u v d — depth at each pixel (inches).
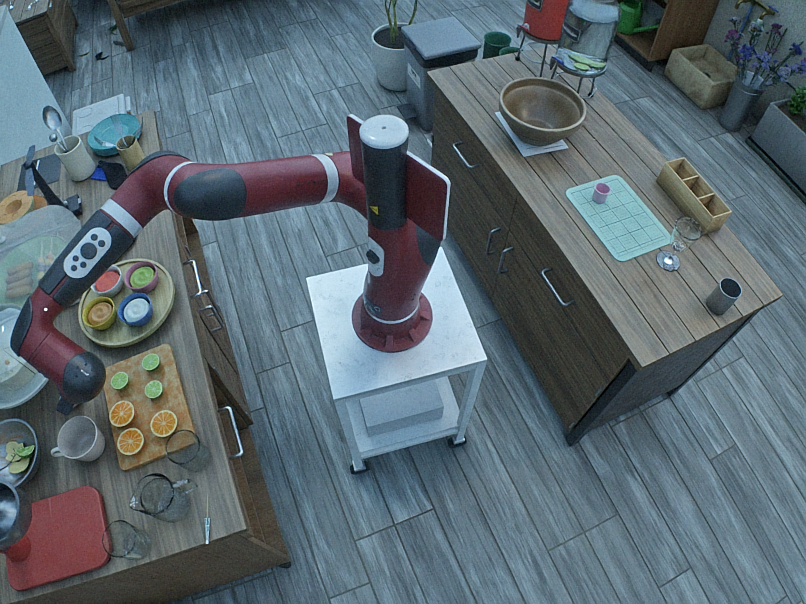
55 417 46.42
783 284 90.40
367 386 50.13
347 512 71.16
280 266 93.61
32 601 40.29
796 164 100.74
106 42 139.08
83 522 40.37
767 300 53.88
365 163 35.36
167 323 51.94
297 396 80.49
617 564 66.32
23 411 46.67
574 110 65.57
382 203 37.74
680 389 79.86
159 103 120.85
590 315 57.37
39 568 38.03
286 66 126.93
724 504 69.75
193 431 45.29
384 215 38.81
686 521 68.85
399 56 110.81
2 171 65.53
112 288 51.04
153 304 51.83
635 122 114.62
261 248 95.85
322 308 54.80
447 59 97.55
